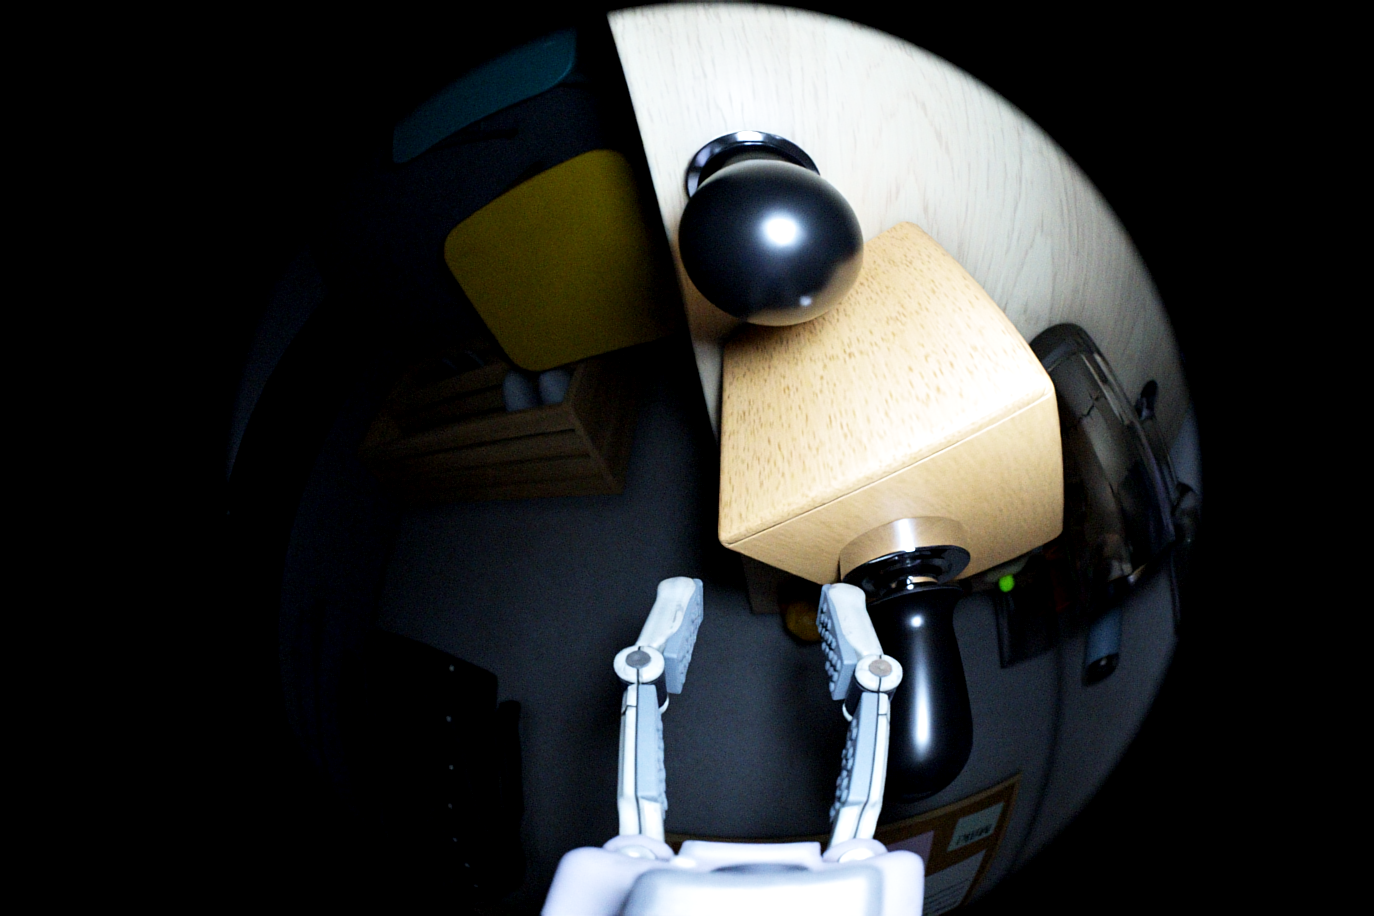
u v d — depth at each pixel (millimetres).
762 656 693
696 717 645
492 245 363
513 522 943
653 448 998
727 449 149
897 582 122
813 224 55
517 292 435
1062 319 133
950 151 78
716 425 245
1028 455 85
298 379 903
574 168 290
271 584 420
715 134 97
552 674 719
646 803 52
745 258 61
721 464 149
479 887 214
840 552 139
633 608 780
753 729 619
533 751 623
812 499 110
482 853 317
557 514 934
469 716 501
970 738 82
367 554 856
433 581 880
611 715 662
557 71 142
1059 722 423
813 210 54
